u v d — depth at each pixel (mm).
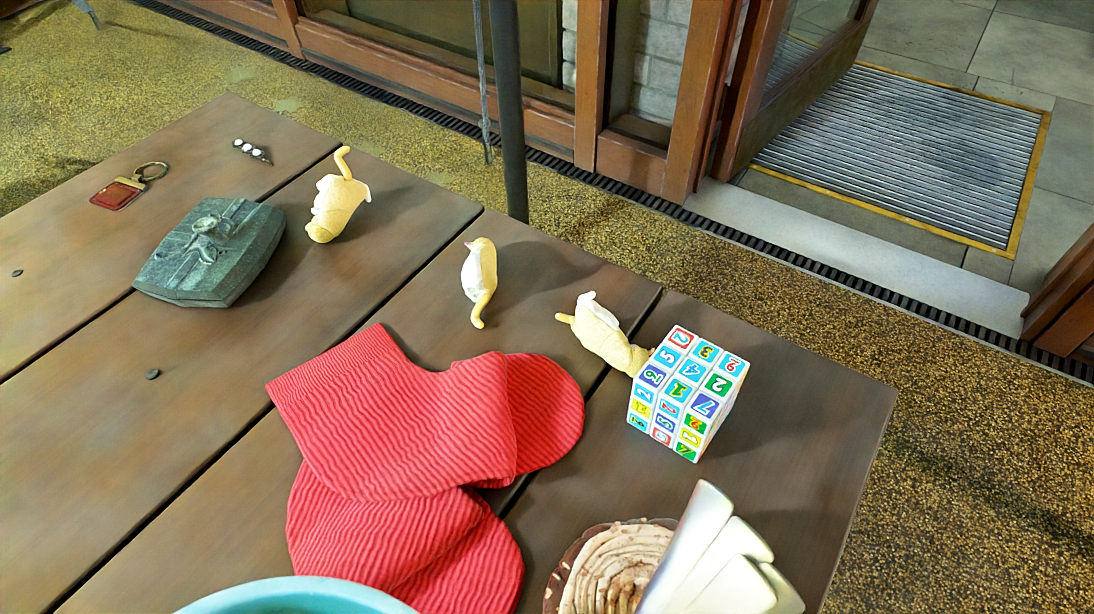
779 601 250
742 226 1670
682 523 289
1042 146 1886
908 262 1573
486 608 362
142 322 510
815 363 475
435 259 551
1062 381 1354
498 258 551
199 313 515
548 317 508
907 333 1442
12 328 507
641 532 336
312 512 400
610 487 414
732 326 499
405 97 2095
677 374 402
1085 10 2442
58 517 406
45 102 2113
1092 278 1250
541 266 544
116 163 646
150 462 430
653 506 405
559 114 1787
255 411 455
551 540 392
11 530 401
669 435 419
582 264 545
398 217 588
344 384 458
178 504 410
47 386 471
